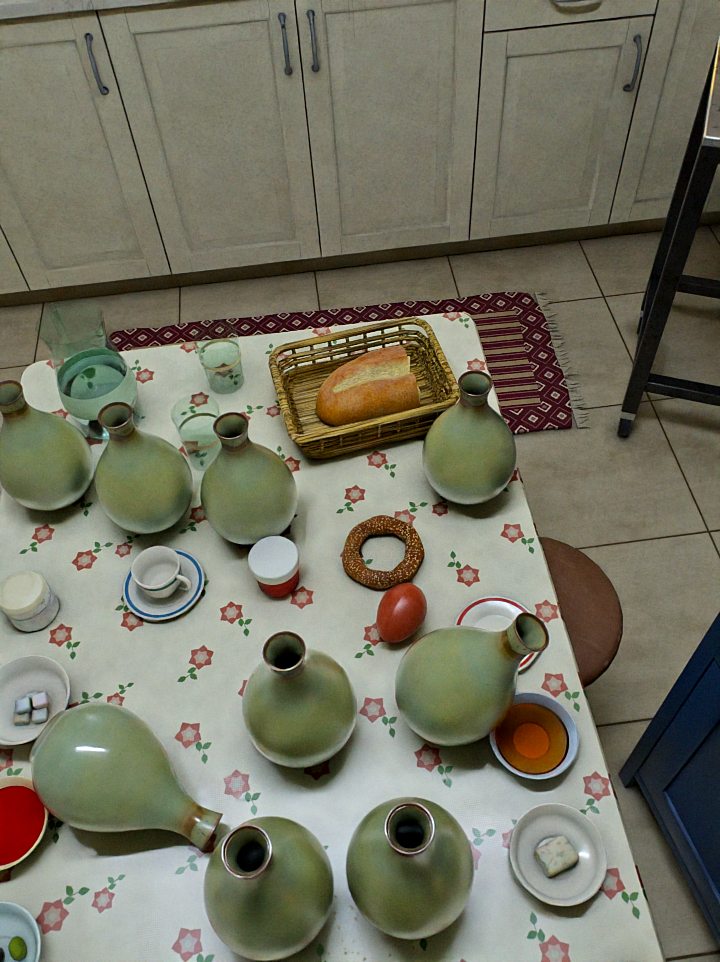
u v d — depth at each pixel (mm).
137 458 1051
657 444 2168
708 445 2159
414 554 1097
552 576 1415
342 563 1107
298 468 1222
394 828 731
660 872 1562
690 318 2441
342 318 2493
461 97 2172
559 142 2313
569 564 1430
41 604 1052
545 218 2508
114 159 2190
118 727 880
